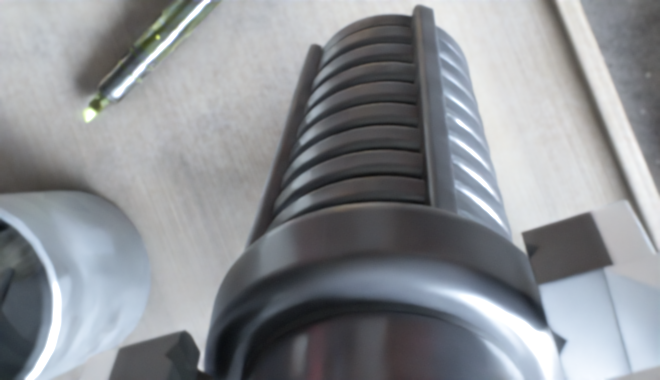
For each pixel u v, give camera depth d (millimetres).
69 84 403
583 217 137
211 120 394
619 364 131
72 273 328
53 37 403
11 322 406
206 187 395
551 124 375
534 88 375
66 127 403
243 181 393
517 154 377
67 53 402
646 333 123
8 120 407
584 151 373
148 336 400
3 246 384
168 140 397
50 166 405
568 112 373
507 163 377
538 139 375
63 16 402
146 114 398
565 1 364
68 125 403
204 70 394
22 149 406
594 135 372
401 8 382
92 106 392
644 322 122
